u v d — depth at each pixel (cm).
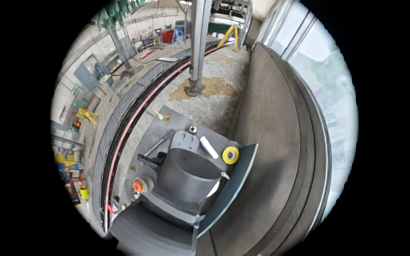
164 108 44.2
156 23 193.3
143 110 134.0
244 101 140.9
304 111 15.3
